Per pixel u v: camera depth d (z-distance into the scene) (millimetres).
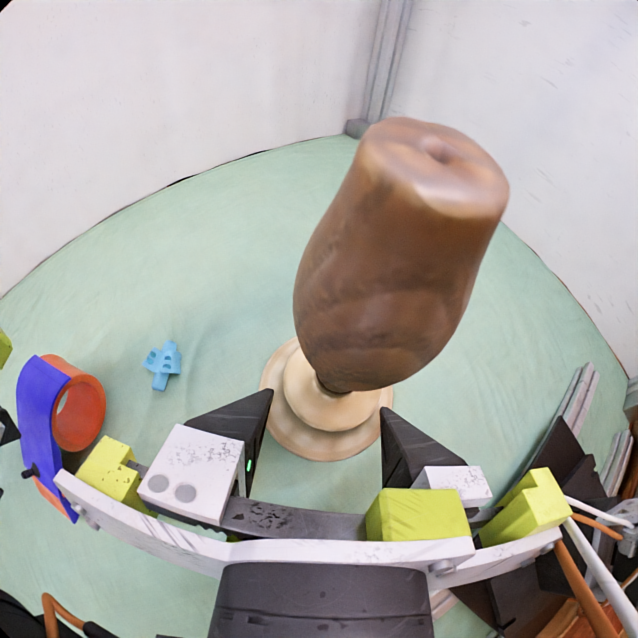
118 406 213
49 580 82
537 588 110
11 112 94
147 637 91
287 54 300
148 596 123
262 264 310
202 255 310
